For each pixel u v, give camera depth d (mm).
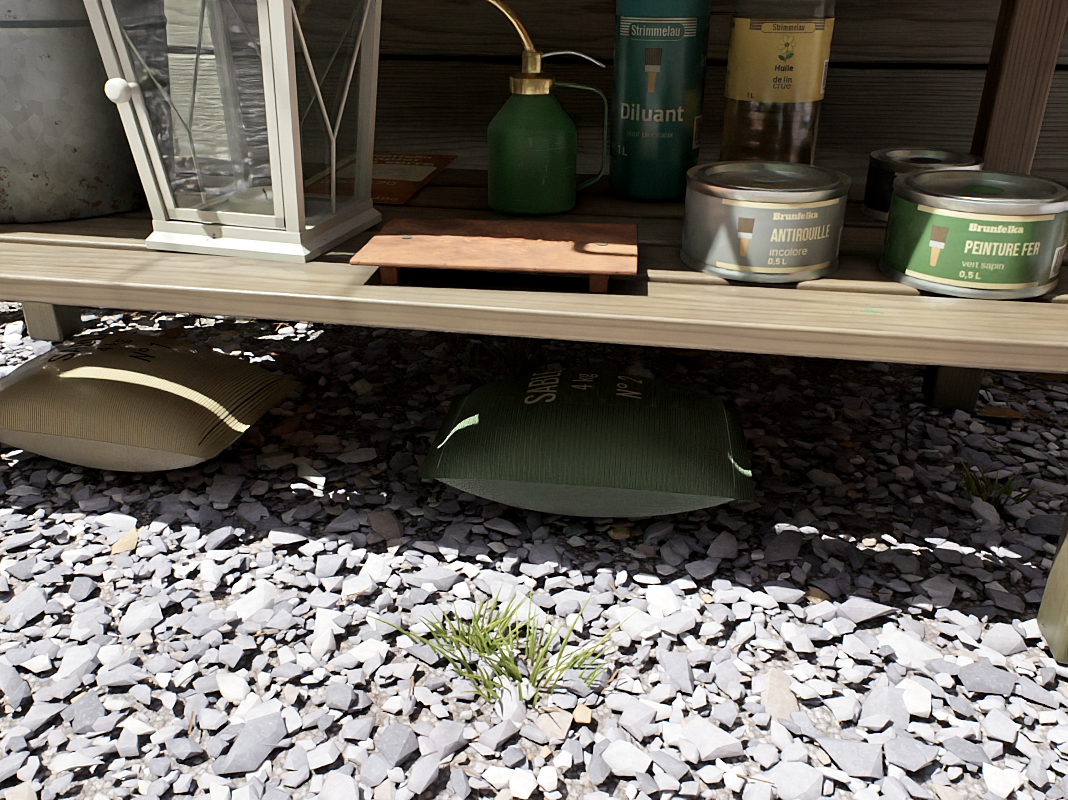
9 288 646
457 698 597
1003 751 563
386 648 626
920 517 795
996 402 996
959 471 866
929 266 613
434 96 1075
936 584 689
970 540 755
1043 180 638
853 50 980
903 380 1053
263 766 542
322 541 744
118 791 523
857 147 1017
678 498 711
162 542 739
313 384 1050
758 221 619
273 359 1075
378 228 771
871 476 859
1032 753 550
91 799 527
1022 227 584
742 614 660
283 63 611
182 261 675
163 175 682
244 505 800
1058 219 589
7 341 1141
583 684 592
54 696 586
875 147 1013
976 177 666
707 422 746
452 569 711
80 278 636
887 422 951
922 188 616
